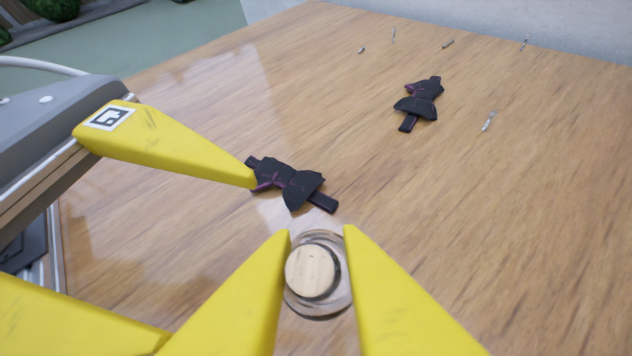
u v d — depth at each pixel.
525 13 0.507
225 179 0.107
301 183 0.323
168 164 0.109
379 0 0.739
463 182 0.314
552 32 0.494
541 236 0.258
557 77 0.426
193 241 0.310
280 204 0.329
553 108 0.378
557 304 0.219
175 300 0.265
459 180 0.317
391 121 0.408
